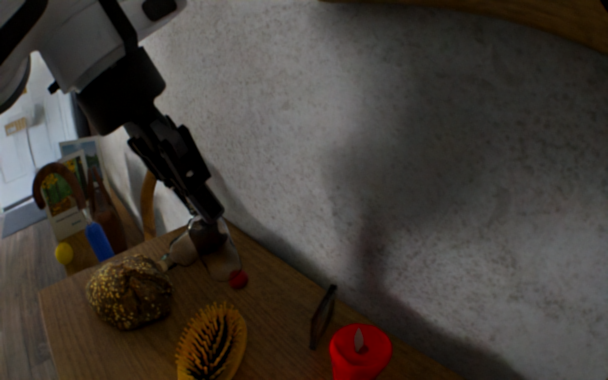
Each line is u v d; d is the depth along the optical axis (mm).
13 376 814
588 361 150
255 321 337
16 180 2011
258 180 410
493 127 183
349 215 314
